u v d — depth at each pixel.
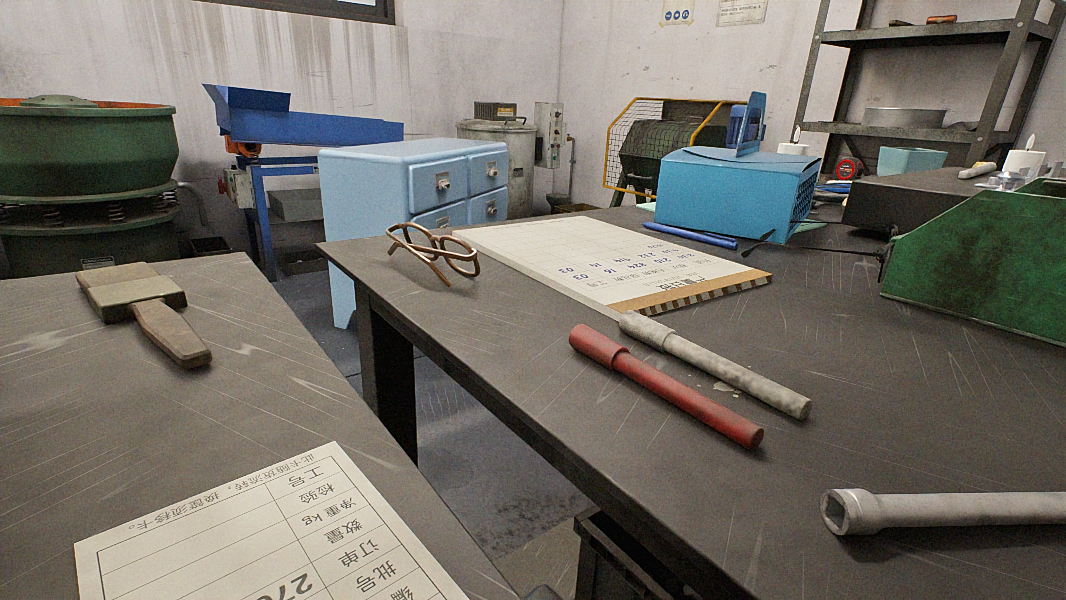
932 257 0.470
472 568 0.199
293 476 0.240
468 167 2.298
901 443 0.286
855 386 0.342
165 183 2.420
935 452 0.280
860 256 0.641
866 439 0.288
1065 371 0.375
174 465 0.245
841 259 0.625
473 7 3.582
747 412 0.307
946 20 1.947
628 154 3.082
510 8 3.745
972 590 0.201
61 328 0.372
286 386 0.313
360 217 2.018
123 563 0.194
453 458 1.483
